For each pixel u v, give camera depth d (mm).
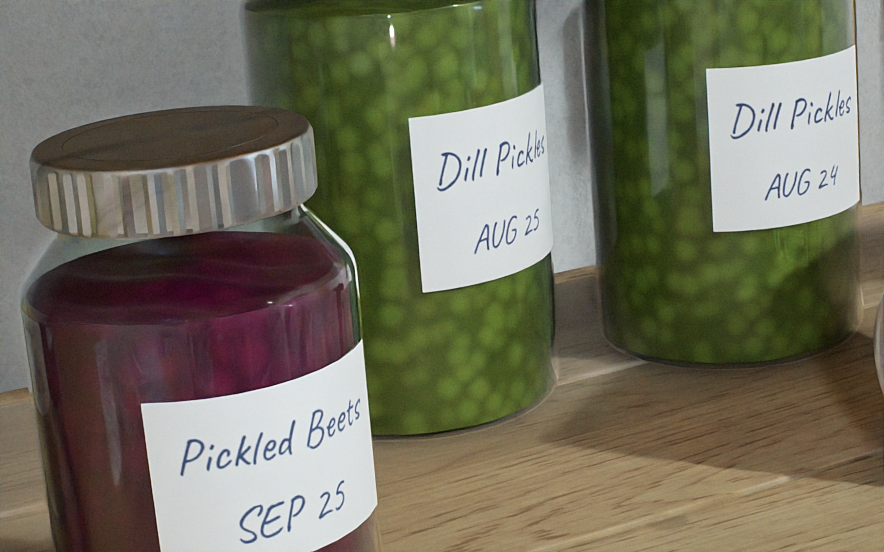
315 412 452
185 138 457
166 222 435
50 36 698
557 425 634
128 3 709
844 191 663
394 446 628
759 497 565
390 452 623
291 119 468
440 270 609
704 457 598
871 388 643
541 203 633
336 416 458
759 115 639
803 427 615
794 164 646
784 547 531
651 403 647
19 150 703
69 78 705
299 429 449
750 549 532
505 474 598
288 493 451
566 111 799
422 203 602
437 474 602
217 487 443
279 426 446
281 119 469
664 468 593
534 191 627
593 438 621
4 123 698
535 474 596
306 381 449
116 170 432
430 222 604
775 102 639
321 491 457
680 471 589
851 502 556
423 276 608
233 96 735
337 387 457
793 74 638
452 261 609
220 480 443
